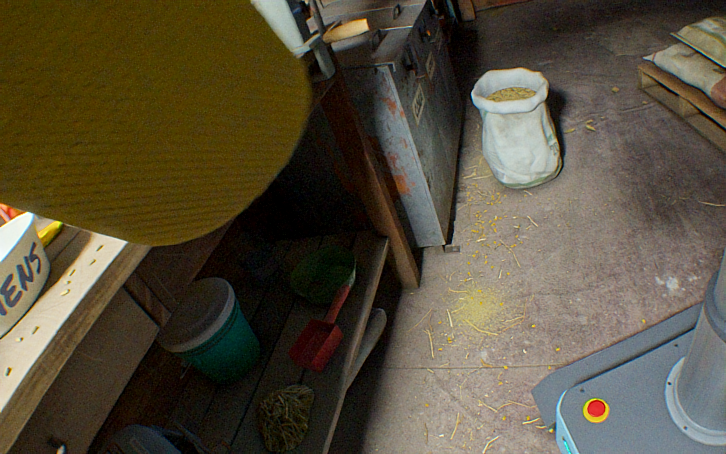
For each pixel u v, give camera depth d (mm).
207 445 916
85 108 105
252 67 138
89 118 108
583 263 1226
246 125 155
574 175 1556
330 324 1036
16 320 363
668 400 614
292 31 805
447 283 1383
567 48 2540
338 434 1090
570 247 1295
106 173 124
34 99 91
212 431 945
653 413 616
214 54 124
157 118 125
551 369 1010
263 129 163
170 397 1225
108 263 386
